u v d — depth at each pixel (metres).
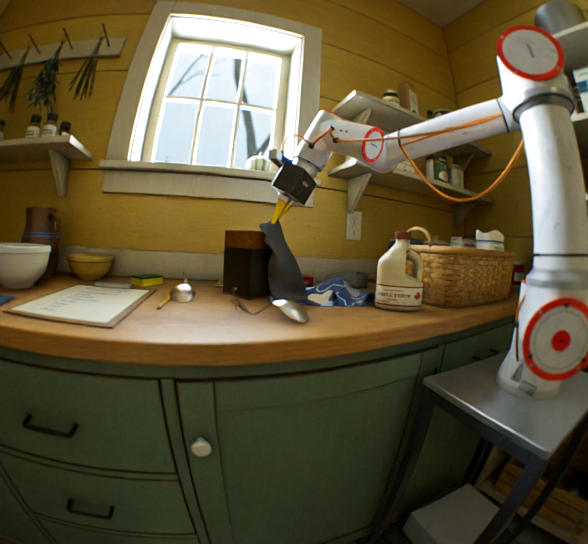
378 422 0.488
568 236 0.240
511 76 0.275
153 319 0.387
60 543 0.193
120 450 0.304
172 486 0.334
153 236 0.792
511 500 0.200
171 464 0.336
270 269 0.636
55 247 0.544
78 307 0.357
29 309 0.284
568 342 0.221
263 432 0.397
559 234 0.251
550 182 0.259
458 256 0.568
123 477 0.302
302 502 0.433
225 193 0.857
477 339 0.603
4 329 0.209
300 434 0.422
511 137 1.006
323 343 0.385
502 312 0.583
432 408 0.458
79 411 0.282
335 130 0.562
